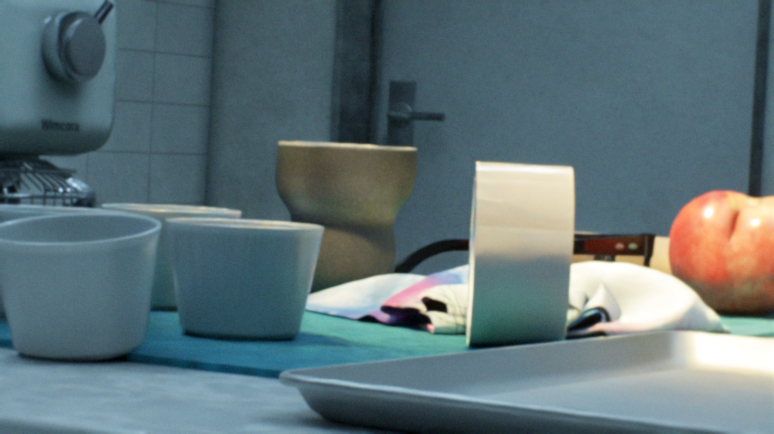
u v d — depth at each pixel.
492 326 1.142
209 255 1.125
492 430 0.820
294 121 4.600
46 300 1.022
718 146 4.269
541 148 4.456
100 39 3.194
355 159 1.440
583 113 4.410
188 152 4.648
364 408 0.849
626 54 4.365
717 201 1.468
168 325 1.201
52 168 3.273
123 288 1.029
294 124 4.600
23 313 1.031
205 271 1.128
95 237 1.087
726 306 1.470
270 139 4.630
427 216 4.585
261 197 4.640
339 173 1.439
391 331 1.232
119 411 0.868
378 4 4.627
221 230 1.121
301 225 1.184
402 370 0.938
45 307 1.023
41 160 3.268
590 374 1.065
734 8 4.254
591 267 1.351
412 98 4.602
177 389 0.950
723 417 0.939
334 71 4.538
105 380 0.969
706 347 1.149
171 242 1.146
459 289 1.238
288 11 4.609
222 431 0.826
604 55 4.388
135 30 4.472
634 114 4.356
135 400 0.905
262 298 1.129
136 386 0.953
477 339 1.154
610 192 4.381
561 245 1.126
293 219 1.473
